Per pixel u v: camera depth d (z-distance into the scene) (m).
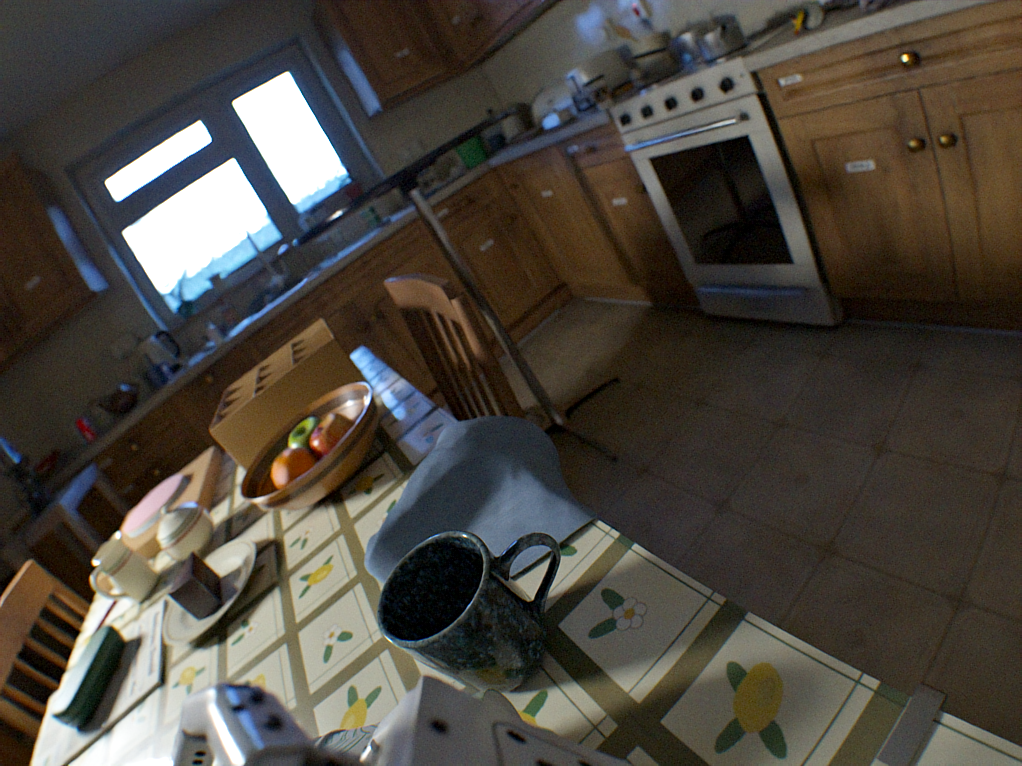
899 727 0.137
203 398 1.755
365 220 2.230
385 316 2.170
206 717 0.081
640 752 0.191
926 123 0.859
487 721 0.104
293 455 0.604
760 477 1.122
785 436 1.188
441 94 2.884
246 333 1.815
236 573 0.521
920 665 0.551
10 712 0.355
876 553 0.779
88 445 1.599
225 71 2.272
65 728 0.330
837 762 0.141
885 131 0.952
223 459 0.986
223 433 0.756
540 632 0.273
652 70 1.874
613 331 2.206
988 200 0.826
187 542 0.590
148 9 1.712
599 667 0.251
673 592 0.274
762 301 1.554
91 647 0.418
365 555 0.433
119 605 0.574
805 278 1.345
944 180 0.889
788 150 1.187
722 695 0.199
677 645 0.239
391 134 2.734
